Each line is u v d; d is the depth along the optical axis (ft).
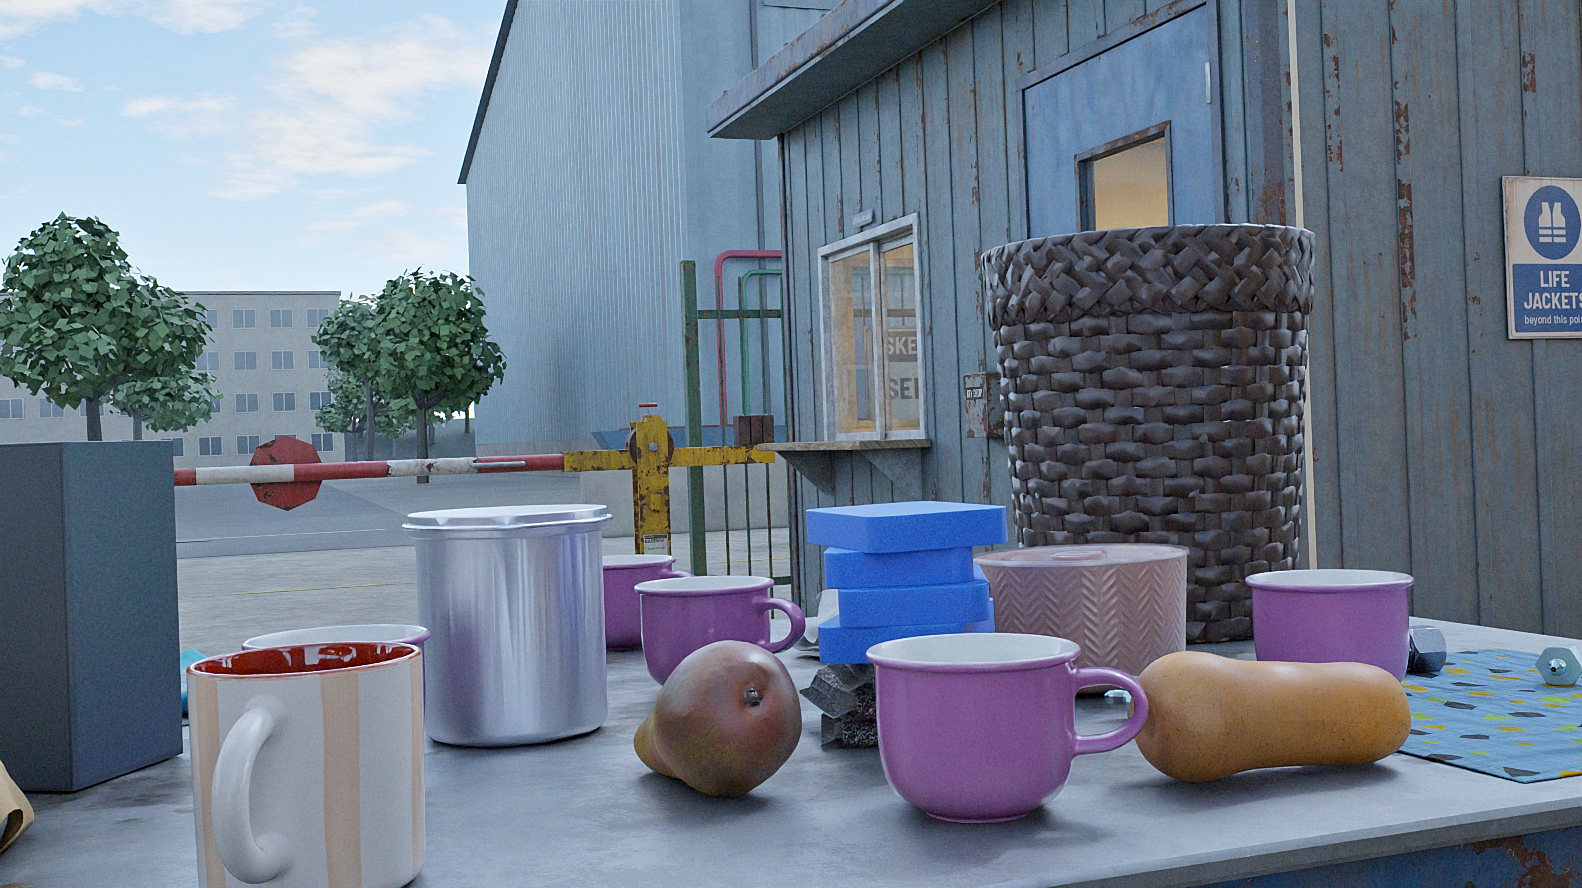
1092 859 1.876
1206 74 12.169
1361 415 11.843
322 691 1.761
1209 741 2.164
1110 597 2.955
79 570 2.490
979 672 1.991
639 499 23.580
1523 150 12.440
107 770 2.539
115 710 2.565
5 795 1.956
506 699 2.685
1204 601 3.970
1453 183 12.191
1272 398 3.685
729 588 3.120
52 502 2.465
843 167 19.778
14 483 2.480
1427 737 2.486
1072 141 14.272
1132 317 3.615
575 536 2.758
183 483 21.488
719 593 3.112
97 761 2.516
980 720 1.999
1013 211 15.429
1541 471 12.410
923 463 17.707
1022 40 15.137
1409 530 11.974
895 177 18.205
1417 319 12.043
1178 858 1.874
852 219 19.415
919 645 2.254
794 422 21.891
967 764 2.003
